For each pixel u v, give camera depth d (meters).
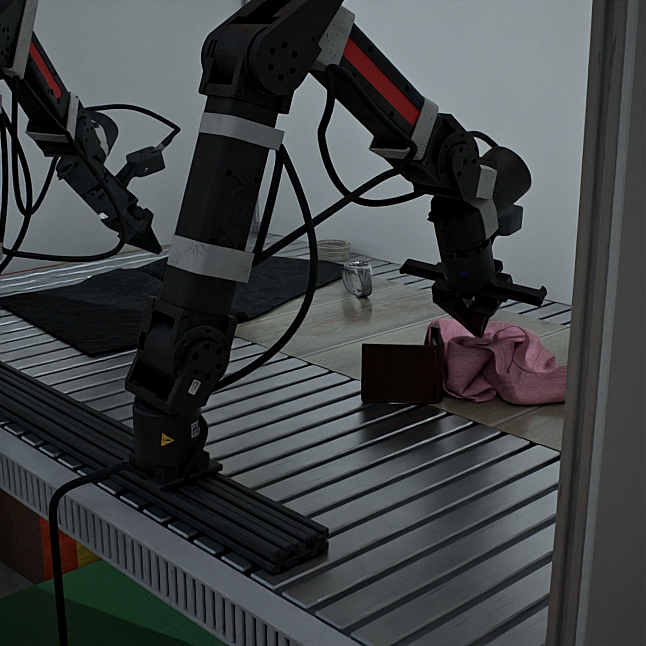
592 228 0.547
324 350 1.365
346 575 0.831
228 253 0.926
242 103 0.901
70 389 1.228
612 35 0.513
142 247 1.612
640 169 0.532
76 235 1.822
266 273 1.734
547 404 1.184
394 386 1.182
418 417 1.149
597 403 0.561
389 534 0.898
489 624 0.765
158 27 1.844
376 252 1.849
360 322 1.485
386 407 1.177
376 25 1.745
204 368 0.923
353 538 0.889
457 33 1.626
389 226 1.813
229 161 0.906
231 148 0.905
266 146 0.925
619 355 0.557
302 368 1.301
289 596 0.802
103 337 1.405
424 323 1.481
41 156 1.745
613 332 0.547
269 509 0.895
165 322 0.942
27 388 1.172
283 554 0.833
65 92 1.432
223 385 0.956
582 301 0.556
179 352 0.914
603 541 0.589
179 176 1.943
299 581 0.832
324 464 1.031
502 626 0.768
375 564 0.848
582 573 0.590
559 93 1.514
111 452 1.009
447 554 0.863
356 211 1.865
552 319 1.504
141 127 1.865
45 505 1.017
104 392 1.219
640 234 0.545
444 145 1.059
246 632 0.799
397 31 1.715
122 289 1.611
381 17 1.734
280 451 1.061
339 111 1.848
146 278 1.627
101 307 1.543
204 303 0.924
